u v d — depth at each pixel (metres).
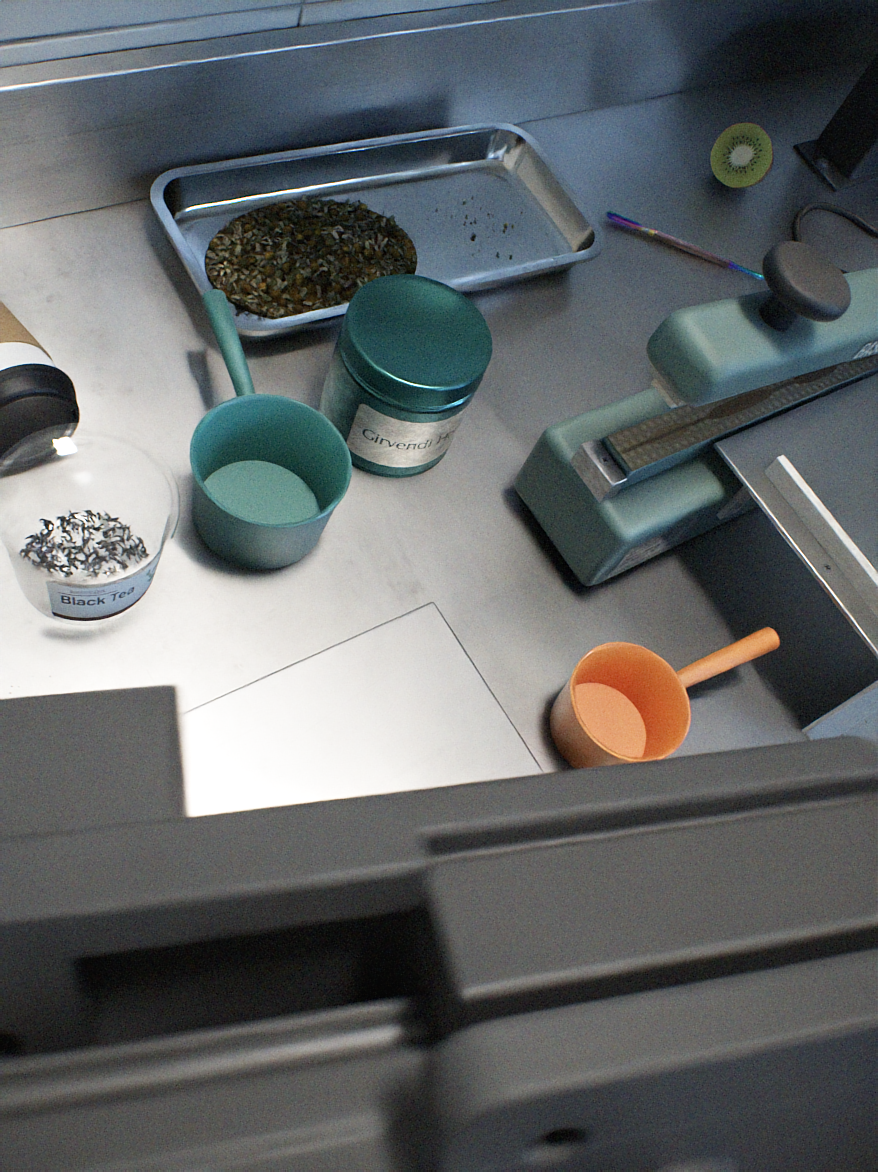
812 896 0.051
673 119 0.907
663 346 0.514
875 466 0.638
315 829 0.050
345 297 0.698
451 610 0.612
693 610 0.659
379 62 0.707
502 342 0.724
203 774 0.481
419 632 0.547
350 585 0.601
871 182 0.946
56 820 0.051
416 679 0.533
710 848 0.053
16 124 0.597
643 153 0.872
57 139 0.620
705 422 0.615
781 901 0.051
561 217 0.781
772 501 0.600
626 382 0.739
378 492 0.637
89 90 0.604
